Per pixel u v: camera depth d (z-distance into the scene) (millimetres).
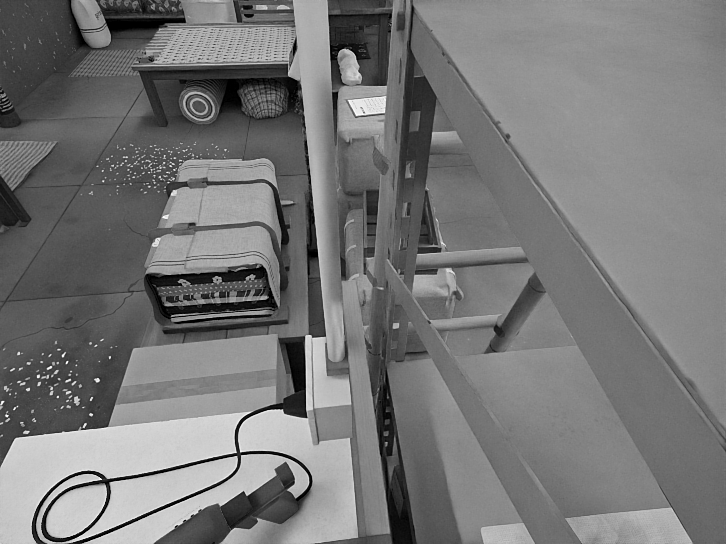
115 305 1882
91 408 1539
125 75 3744
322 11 227
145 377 1085
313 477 647
